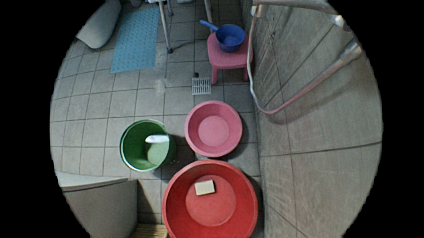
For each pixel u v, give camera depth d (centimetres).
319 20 29.5
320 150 33.7
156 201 82.1
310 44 34.6
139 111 94.5
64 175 63.4
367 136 20.7
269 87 66.3
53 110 95.8
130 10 116.9
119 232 61.4
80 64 104.6
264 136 76.1
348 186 24.6
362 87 21.1
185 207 80.3
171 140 75.7
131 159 71.1
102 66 103.2
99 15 86.2
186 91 97.4
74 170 85.6
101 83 99.8
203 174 83.4
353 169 23.7
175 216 71.7
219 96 96.4
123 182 70.5
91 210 47.1
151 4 117.7
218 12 113.6
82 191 44.5
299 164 43.4
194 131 87.3
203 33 108.4
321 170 33.2
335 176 28.4
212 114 92.0
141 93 97.4
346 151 25.6
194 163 72.4
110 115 94.1
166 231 73.7
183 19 112.1
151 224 78.3
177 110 94.4
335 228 26.3
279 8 48.6
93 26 86.8
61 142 89.9
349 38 21.9
